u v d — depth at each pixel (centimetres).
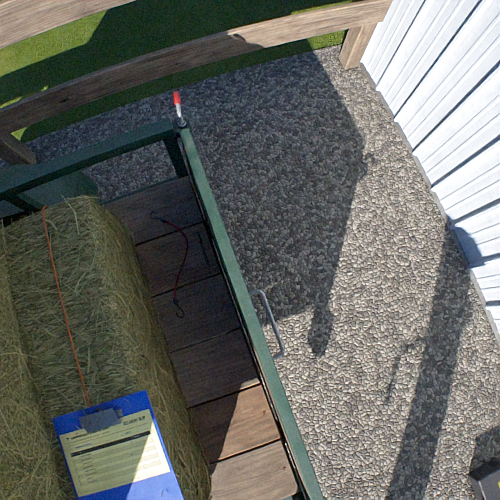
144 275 106.7
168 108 173.5
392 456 133.0
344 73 178.2
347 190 161.6
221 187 162.5
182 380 99.2
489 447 132.2
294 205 160.0
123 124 171.7
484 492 120.1
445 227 156.8
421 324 146.2
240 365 100.1
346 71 178.6
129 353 68.2
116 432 62.7
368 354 143.7
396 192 161.2
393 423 136.3
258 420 96.2
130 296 78.2
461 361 141.8
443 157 146.9
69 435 62.5
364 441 134.9
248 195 161.4
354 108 172.7
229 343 101.6
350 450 134.1
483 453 131.7
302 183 162.6
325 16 131.5
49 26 94.9
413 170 164.0
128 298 79.1
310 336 146.0
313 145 167.4
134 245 103.3
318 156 166.0
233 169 164.7
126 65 123.4
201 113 172.5
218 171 164.5
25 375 61.5
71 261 72.1
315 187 162.1
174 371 99.0
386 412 137.6
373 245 155.1
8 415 52.6
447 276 151.2
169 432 70.9
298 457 67.0
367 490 129.8
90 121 172.7
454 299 148.6
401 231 156.6
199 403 97.8
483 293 148.5
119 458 61.5
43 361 66.7
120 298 73.3
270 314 83.6
